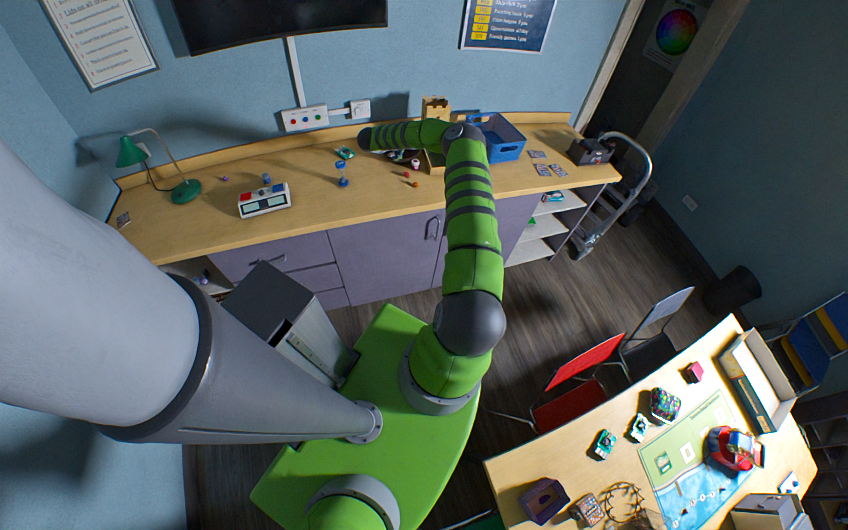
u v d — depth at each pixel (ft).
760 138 4.602
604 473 2.228
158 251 2.911
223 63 2.876
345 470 1.510
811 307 3.902
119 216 3.196
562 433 2.498
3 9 1.170
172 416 0.174
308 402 0.471
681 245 7.496
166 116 3.071
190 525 2.936
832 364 3.337
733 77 4.782
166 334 0.173
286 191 3.360
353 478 1.440
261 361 0.314
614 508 2.008
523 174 4.088
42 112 2.017
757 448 2.147
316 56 3.236
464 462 4.210
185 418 0.183
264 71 3.159
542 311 5.995
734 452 1.980
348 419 0.860
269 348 0.378
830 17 2.279
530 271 6.600
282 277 1.109
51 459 1.494
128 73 2.405
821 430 2.976
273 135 3.951
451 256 1.600
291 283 1.096
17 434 1.260
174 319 0.186
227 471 3.741
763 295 5.113
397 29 3.240
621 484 2.145
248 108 3.477
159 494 2.698
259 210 3.290
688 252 7.315
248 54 2.912
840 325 3.139
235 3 2.258
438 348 1.518
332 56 3.302
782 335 3.786
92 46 1.974
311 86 3.548
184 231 3.116
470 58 3.829
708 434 2.336
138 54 2.307
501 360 5.331
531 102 4.765
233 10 2.306
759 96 4.327
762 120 4.434
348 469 1.515
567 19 3.531
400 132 2.403
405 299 6.010
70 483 1.576
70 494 1.517
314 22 2.718
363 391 1.822
